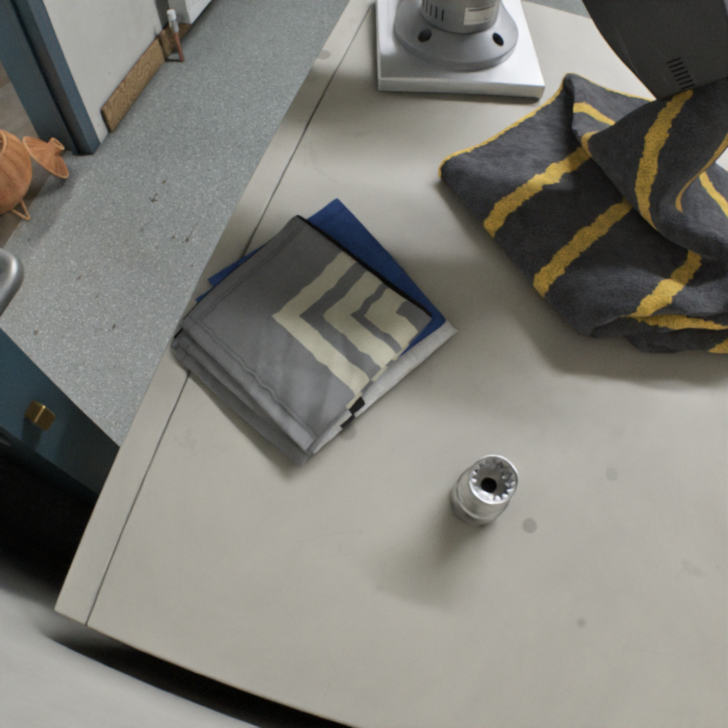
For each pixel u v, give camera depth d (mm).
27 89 1586
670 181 360
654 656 316
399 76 478
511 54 491
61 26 1437
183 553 341
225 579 335
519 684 312
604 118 458
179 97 1901
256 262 400
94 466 501
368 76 498
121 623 324
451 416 375
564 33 531
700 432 371
